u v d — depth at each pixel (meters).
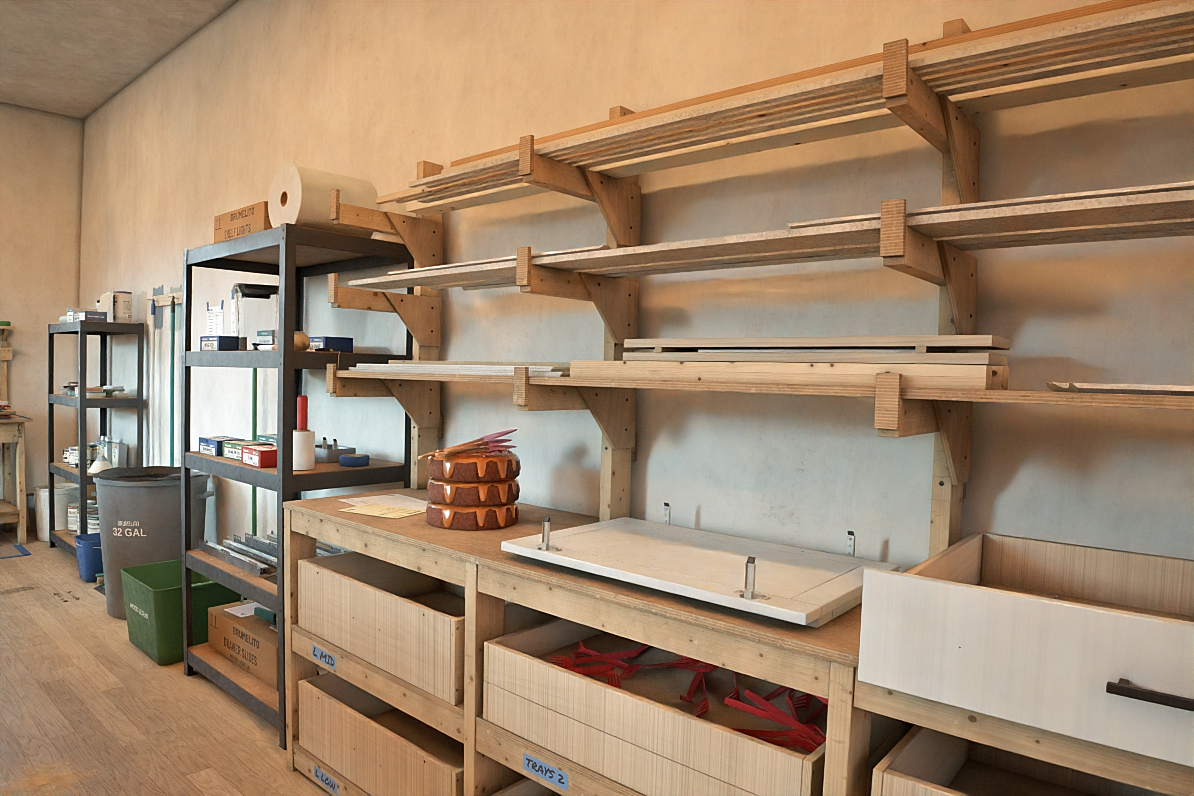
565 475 2.275
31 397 5.456
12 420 4.820
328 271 3.118
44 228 5.468
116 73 4.718
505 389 2.446
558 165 1.818
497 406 2.472
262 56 3.585
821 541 1.743
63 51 4.352
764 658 1.212
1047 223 1.145
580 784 1.480
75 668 2.949
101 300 4.627
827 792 1.136
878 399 1.222
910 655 1.028
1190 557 1.277
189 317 2.937
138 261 4.749
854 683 1.114
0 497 5.323
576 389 1.900
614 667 1.720
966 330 1.444
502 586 1.624
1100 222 1.119
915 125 1.295
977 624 0.970
